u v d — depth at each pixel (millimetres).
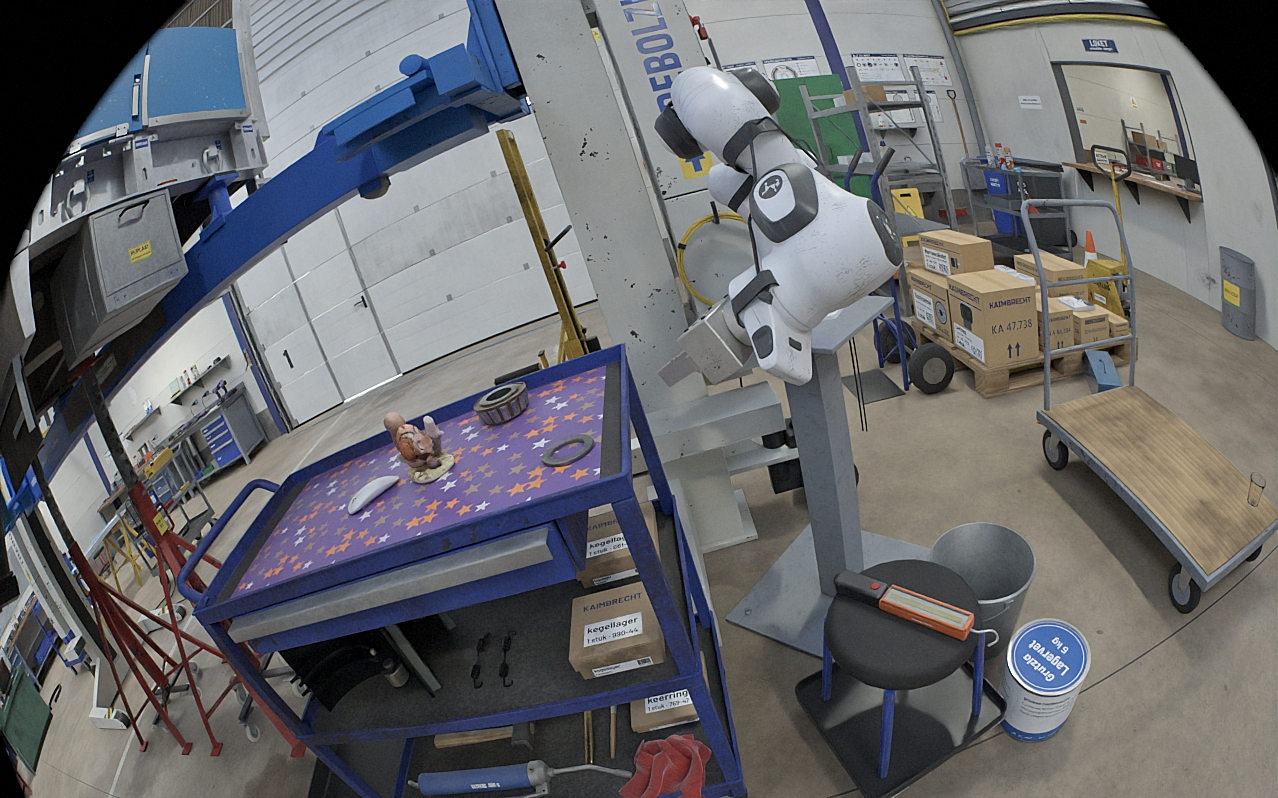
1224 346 2030
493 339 5929
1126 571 1313
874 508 1954
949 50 4179
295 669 954
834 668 1326
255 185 1524
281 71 3665
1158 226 2786
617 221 1433
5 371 425
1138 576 1276
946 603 990
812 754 1282
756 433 1615
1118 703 1017
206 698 2097
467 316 5815
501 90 1148
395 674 904
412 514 818
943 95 4568
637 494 2466
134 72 439
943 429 2217
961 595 992
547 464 800
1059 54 2666
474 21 1003
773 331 532
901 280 3183
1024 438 2000
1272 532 866
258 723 1862
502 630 1106
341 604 712
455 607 765
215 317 5296
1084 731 1014
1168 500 1162
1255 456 1325
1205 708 834
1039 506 1680
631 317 1590
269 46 3351
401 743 1634
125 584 4396
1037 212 3172
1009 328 2132
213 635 780
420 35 3856
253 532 990
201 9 759
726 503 1947
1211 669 900
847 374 2856
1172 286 2928
